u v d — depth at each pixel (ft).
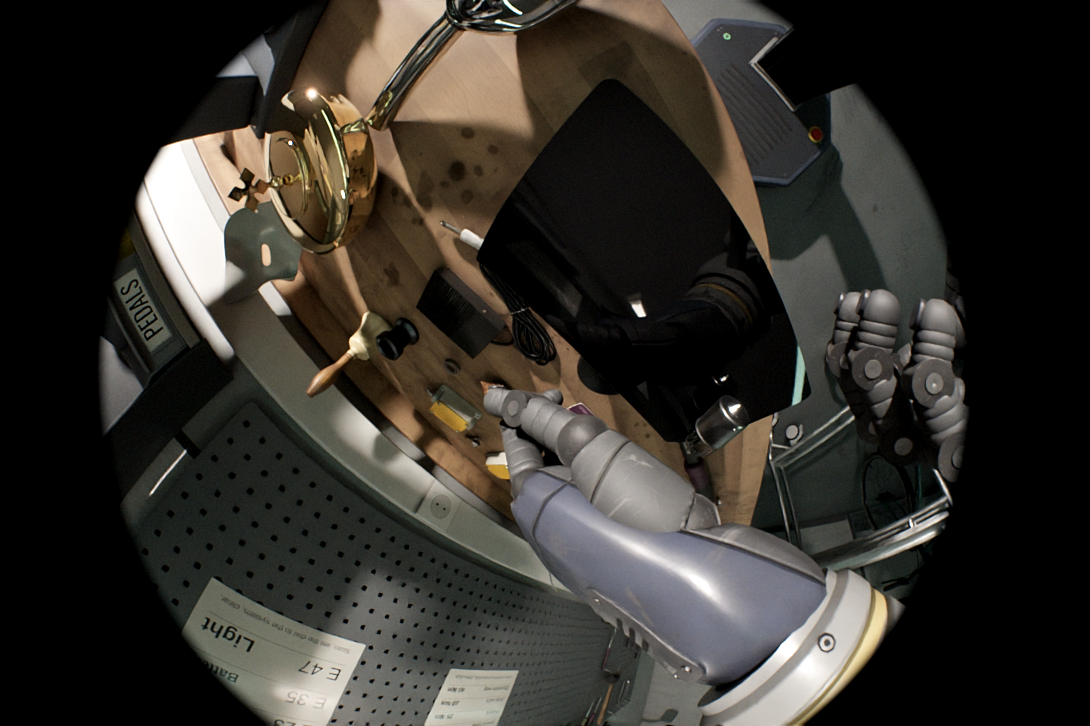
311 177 0.429
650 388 0.319
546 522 0.232
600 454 0.238
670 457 1.119
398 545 1.297
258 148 0.589
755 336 0.213
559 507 0.229
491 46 0.323
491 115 0.461
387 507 1.370
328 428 1.086
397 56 0.346
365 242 0.859
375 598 1.043
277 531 0.778
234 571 0.521
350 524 1.111
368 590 1.034
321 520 0.988
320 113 0.318
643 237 0.200
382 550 1.204
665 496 0.187
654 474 0.205
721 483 1.129
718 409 0.254
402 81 0.346
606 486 0.213
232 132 0.503
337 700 0.532
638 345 0.279
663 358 0.276
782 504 2.779
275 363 0.907
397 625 1.060
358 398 1.407
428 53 0.286
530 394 0.358
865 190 1.091
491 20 0.254
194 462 0.531
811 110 0.733
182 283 0.549
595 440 0.254
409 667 0.962
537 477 0.276
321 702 0.463
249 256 0.762
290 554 0.786
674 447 1.062
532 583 2.184
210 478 0.580
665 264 0.208
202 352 0.436
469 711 1.041
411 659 1.003
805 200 1.645
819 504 4.779
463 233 0.691
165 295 0.293
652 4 0.171
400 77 0.335
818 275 2.073
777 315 0.189
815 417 3.319
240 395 0.818
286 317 1.086
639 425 1.044
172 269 0.487
